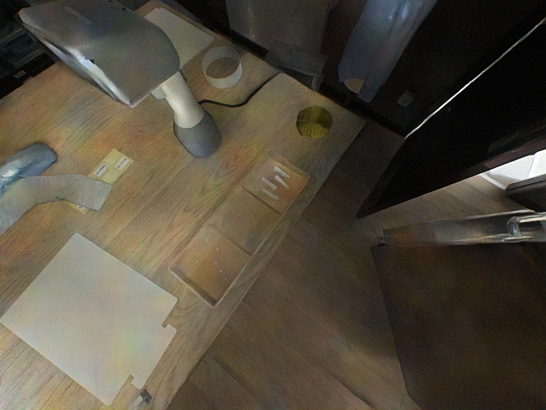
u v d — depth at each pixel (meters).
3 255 0.368
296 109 0.496
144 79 0.218
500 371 0.542
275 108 0.495
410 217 1.378
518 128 0.493
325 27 1.251
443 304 0.706
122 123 0.466
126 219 0.397
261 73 0.529
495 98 0.701
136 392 0.313
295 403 1.040
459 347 0.660
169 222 0.398
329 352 1.115
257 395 1.045
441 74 1.113
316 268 1.252
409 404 1.055
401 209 1.394
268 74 0.528
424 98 1.267
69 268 0.364
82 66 0.175
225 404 1.029
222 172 0.436
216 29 1.890
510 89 0.652
